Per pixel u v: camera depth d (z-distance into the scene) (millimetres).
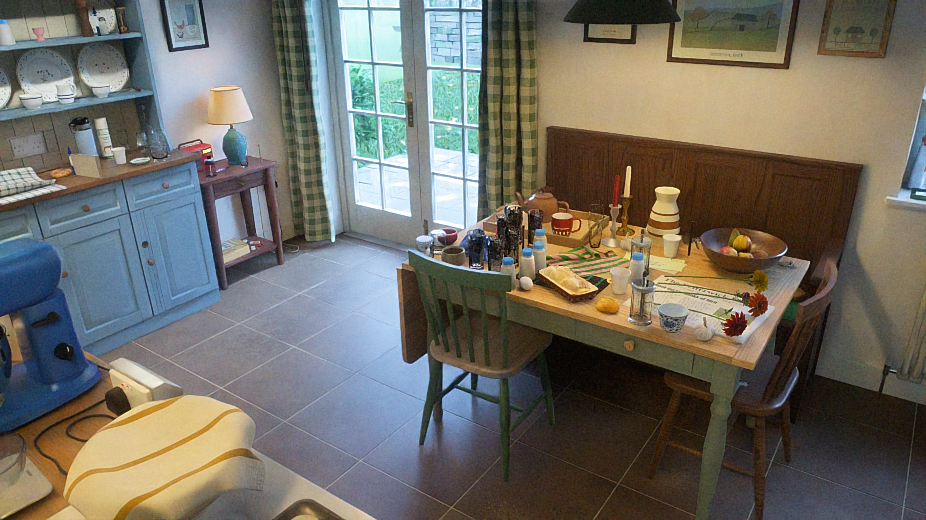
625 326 2063
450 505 2397
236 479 1070
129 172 3276
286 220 4808
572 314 2164
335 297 3957
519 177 3685
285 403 2989
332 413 2915
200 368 3269
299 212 4776
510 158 3539
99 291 3307
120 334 3459
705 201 3103
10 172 3123
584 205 3488
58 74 3309
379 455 2655
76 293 3220
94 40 3243
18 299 1365
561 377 3136
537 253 2398
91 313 3298
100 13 3409
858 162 2716
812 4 2620
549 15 3284
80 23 3358
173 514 998
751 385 2270
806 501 2372
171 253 3594
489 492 2454
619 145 3257
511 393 3026
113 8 3361
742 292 2258
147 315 3555
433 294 2376
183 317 3754
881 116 2613
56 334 1452
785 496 2398
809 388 3007
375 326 3624
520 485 2484
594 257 2548
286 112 4475
